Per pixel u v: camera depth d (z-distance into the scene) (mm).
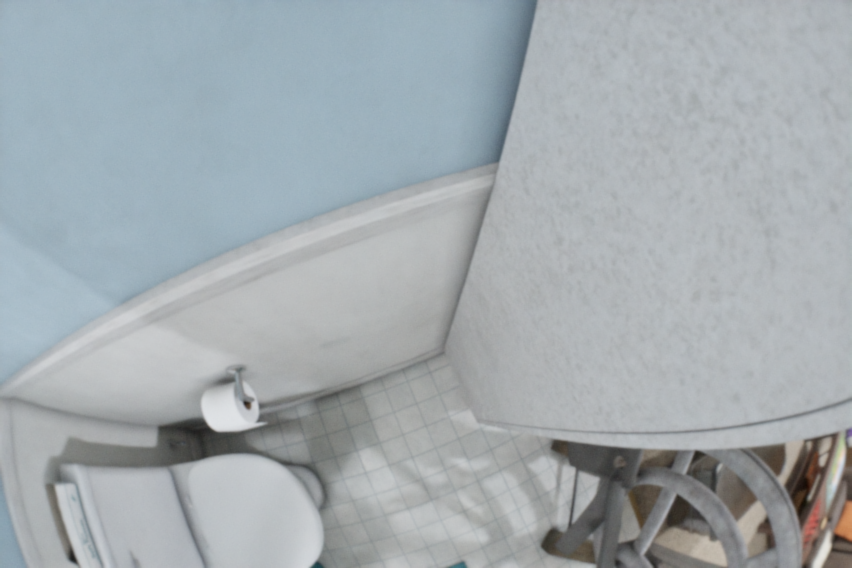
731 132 73
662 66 91
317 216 278
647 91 108
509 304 395
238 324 387
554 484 947
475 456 1023
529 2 152
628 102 123
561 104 175
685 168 106
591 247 204
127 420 576
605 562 388
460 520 893
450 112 232
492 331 501
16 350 124
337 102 184
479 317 547
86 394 331
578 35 129
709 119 81
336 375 910
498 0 147
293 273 342
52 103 54
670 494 398
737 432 91
